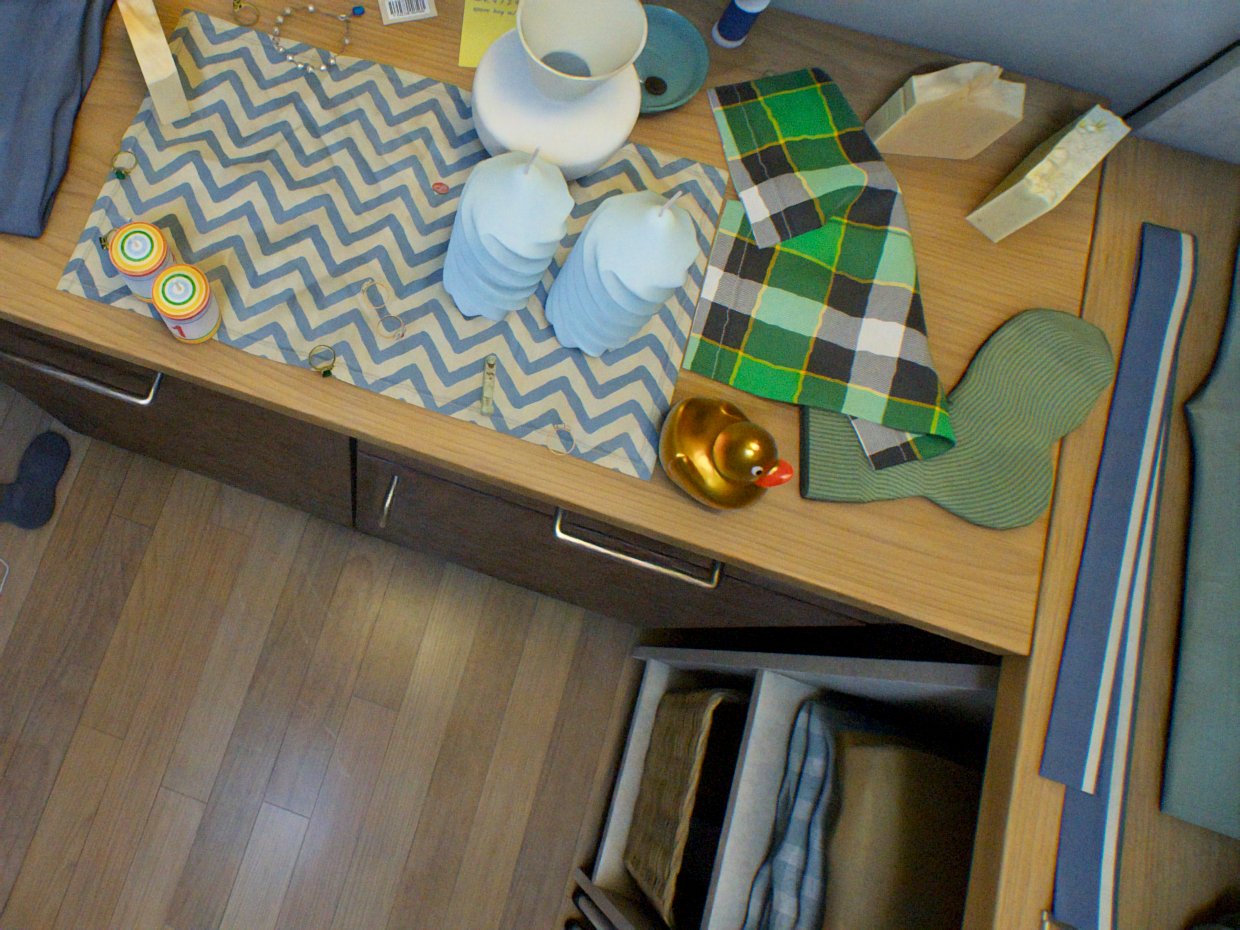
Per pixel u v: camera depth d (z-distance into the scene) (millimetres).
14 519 1502
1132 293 634
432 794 1392
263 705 1430
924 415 589
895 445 596
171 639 1458
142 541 1499
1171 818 549
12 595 1479
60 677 1445
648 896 1135
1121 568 584
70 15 673
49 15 680
